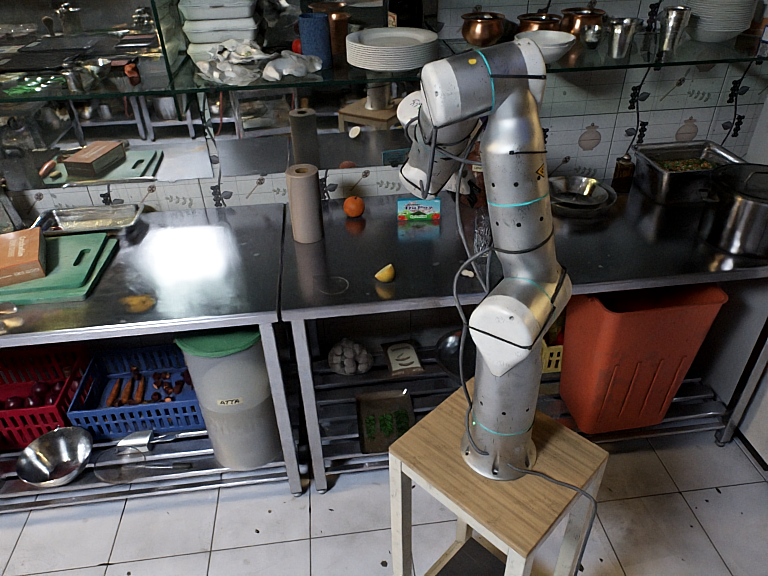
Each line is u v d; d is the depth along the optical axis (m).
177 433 2.164
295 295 1.634
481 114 0.900
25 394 2.334
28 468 1.976
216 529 1.989
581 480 1.163
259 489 2.117
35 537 1.979
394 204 2.089
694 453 2.211
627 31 1.566
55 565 1.895
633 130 2.157
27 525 2.017
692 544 1.909
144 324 1.545
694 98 2.115
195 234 1.936
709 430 2.302
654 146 2.148
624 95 2.075
